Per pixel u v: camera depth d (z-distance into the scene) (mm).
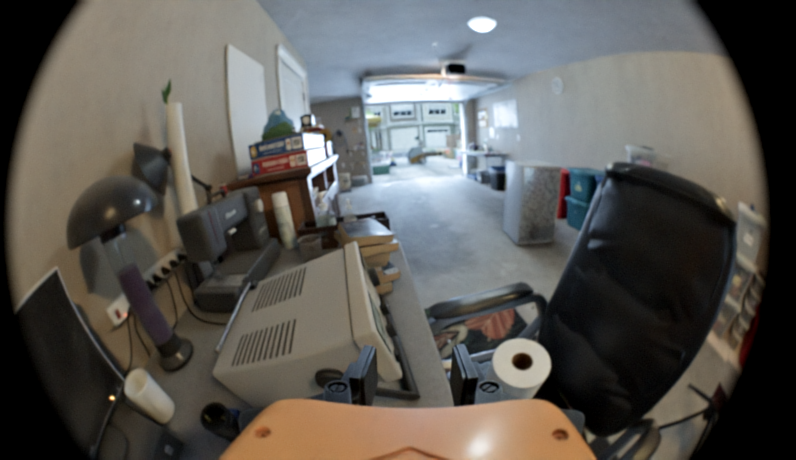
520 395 297
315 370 262
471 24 1640
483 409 52
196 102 658
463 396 88
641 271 280
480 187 4887
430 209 3702
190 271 637
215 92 785
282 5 1115
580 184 2213
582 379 353
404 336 459
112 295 268
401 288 624
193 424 210
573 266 513
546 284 1585
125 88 268
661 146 1149
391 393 290
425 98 5457
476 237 2573
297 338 280
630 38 797
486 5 1284
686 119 651
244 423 59
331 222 891
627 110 1516
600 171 2205
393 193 4981
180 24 395
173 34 385
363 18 1609
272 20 1293
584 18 944
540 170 1944
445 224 3041
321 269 441
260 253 729
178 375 306
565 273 542
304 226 951
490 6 1288
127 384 158
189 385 292
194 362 355
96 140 211
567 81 2402
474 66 3220
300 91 2352
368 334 252
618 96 1577
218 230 519
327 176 1848
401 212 3693
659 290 222
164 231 524
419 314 519
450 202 3975
